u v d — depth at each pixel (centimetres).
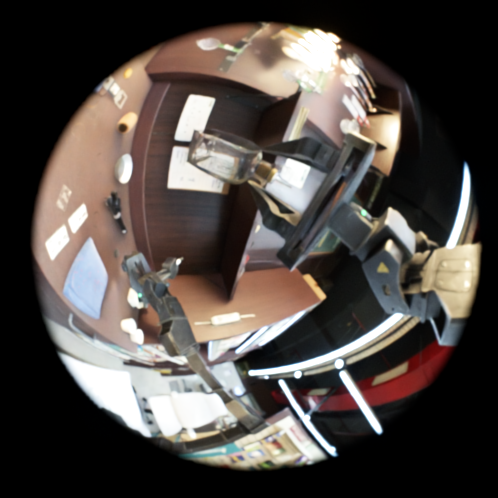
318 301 80.9
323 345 201.4
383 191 109.9
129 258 17.9
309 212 10.4
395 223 5.3
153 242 47.8
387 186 108.6
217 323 48.3
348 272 201.0
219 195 49.4
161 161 31.0
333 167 7.8
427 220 65.1
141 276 21.7
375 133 36.2
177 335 15.5
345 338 178.4
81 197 7.2
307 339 266.2
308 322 249.9
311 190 66.0
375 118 29.6
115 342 13.5
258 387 297.1
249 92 23.9
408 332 68.3
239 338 64.6
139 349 34.8
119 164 16.7
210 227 56.8
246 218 42.8
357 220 8.1
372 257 6.4
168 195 40.0
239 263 47.9
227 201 52.5
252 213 39.0
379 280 6.5
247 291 72.8
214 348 58.3
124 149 17.4
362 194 90.5
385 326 63.4
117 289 23.7
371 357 112.0
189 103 19.2
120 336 17.2
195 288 62.5
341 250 136.3
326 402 93.5
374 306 143.8
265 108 30.5
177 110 21.0
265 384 312.9
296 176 56.8
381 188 102.6
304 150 8.0
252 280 81.4
